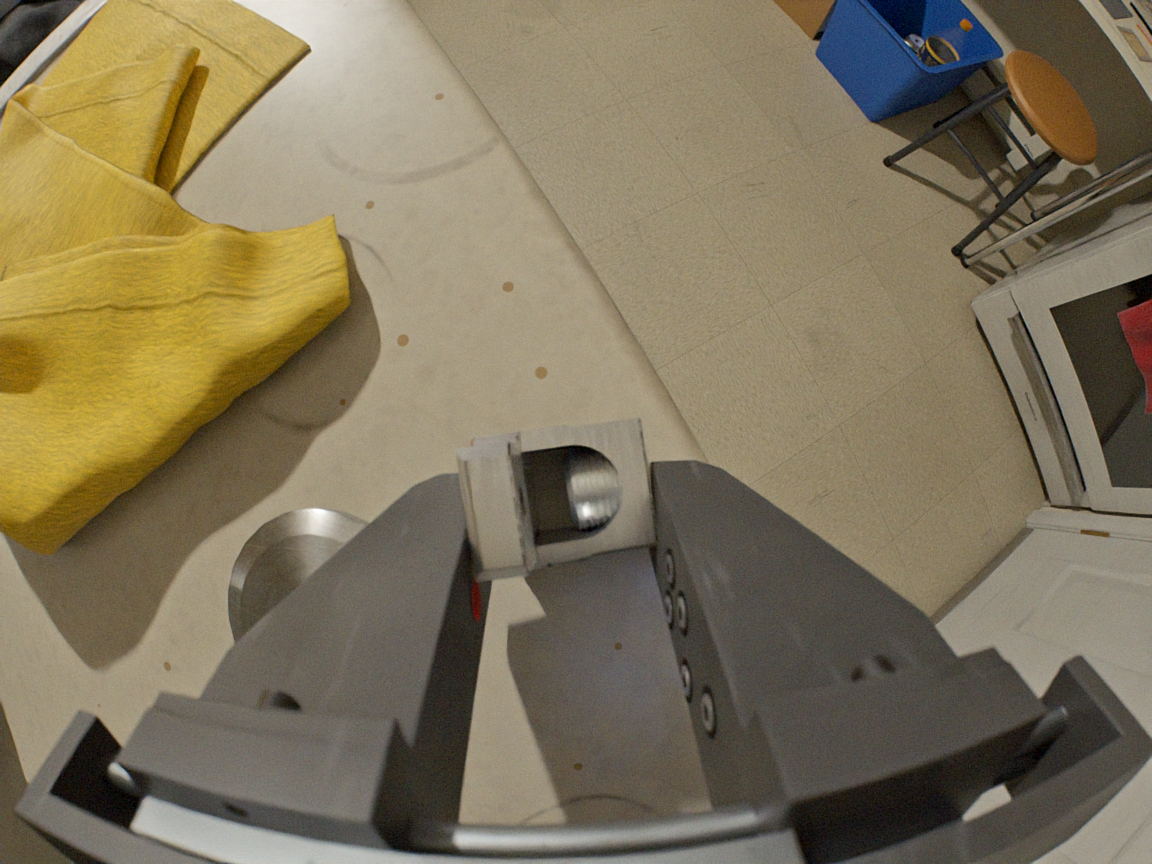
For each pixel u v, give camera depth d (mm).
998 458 1077
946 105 1119
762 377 1065
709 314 1067
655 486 112
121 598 132
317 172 140
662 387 142
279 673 60
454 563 84
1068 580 799
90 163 131
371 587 79
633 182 1075
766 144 1089
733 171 1083
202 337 120
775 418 1063
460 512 99
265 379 137
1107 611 635
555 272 140
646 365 141
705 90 1091
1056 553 889
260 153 139
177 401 120
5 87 135
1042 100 643
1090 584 728
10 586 129
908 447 1070
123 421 120
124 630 132
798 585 75
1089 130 646
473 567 98
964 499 1070
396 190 140
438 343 138
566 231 143
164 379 121
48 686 128
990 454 1077
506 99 1076
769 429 1061
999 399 1084
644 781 135
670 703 136
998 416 1082
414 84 142
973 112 789
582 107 1080
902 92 936
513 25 1086
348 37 142
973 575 1064
